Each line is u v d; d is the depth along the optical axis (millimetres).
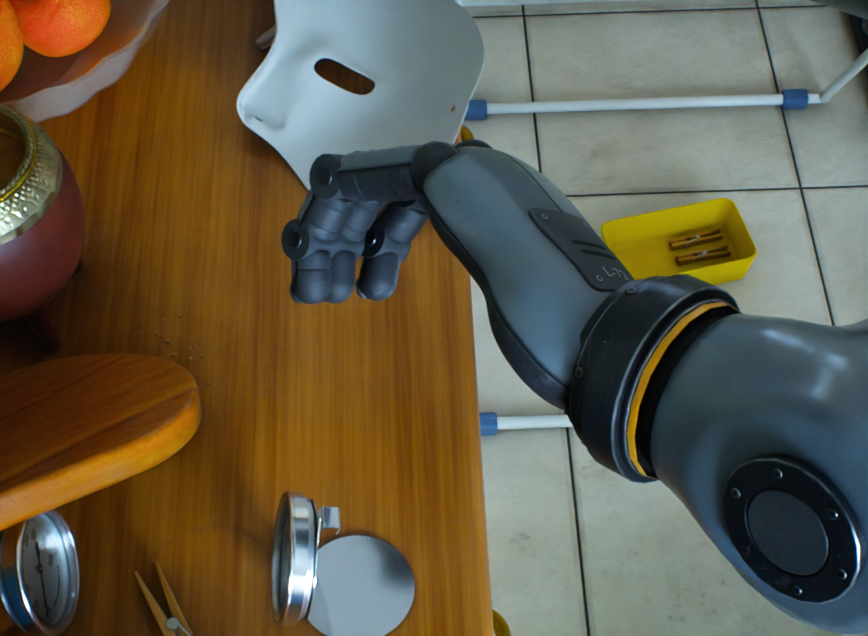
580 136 2054
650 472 451
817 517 379
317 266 535
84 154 871
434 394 770
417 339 790
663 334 427
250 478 744
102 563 718
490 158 495
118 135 879
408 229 563
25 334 797
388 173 502
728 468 400
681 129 2058
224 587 710
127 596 708
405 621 698
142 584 698
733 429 396
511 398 1810
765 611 1643
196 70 909
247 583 711
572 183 2005
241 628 697
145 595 695
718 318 436
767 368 400
